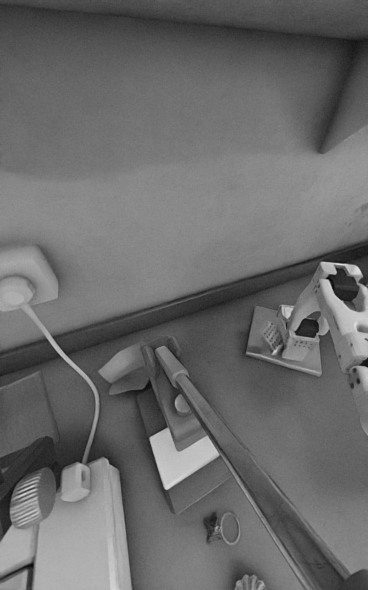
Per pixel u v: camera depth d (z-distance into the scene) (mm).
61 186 302
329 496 316
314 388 433
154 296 508
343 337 217
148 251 424
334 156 461
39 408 407
